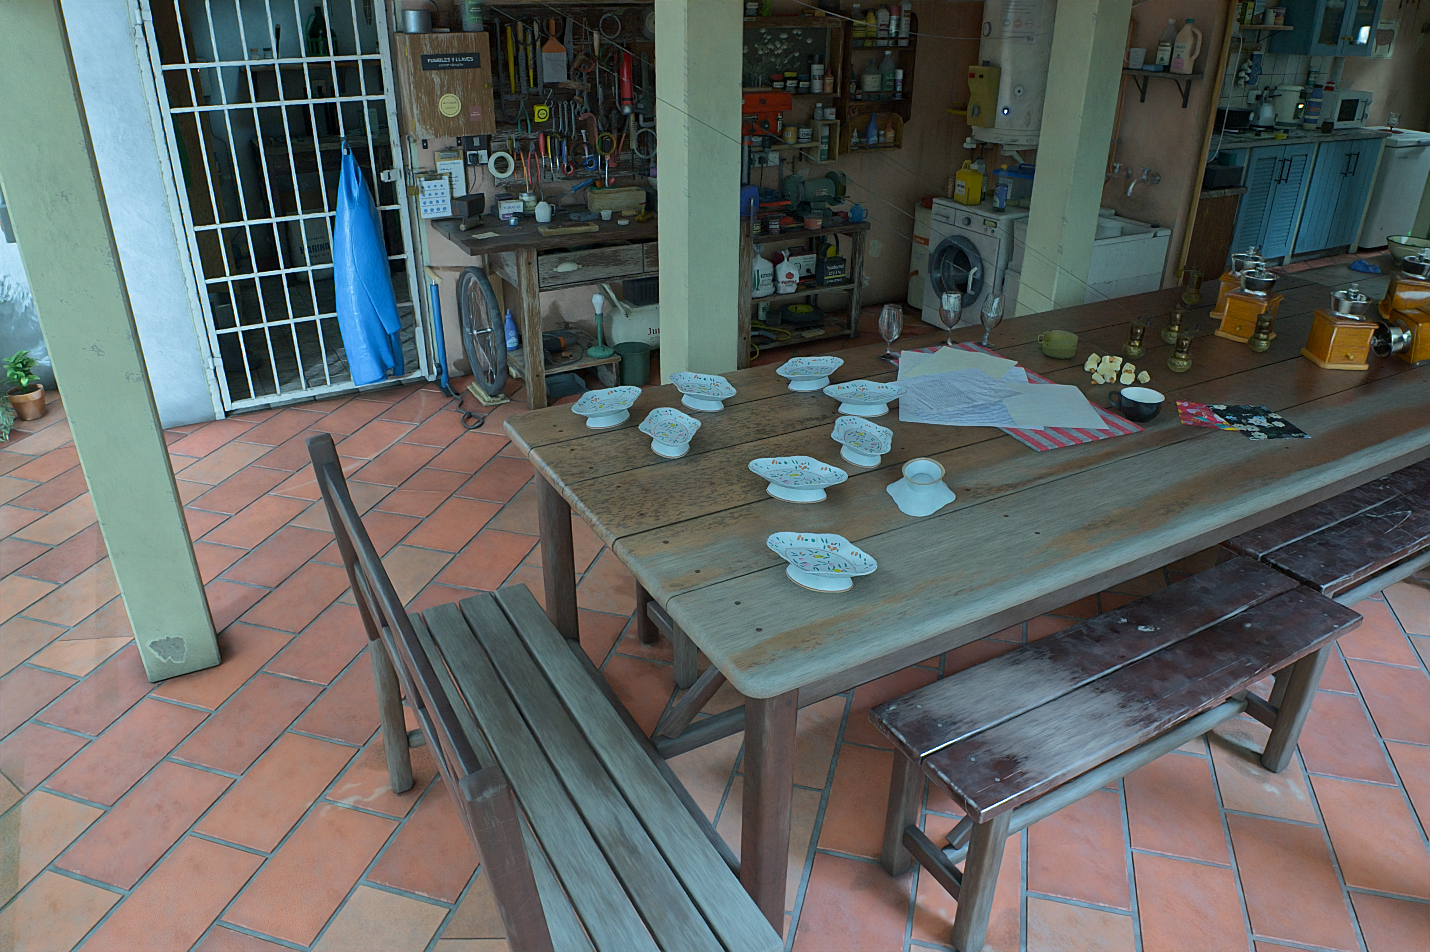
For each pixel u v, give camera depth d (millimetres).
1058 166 3632
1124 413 2312
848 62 4977
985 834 1756
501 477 3775
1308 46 6461
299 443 4043
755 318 5423
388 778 2336
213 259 5078
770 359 4978
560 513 2370
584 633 2874
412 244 4386
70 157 2073
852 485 2003
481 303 4660
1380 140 6824
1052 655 2051
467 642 2080
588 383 4666
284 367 4850
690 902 1490
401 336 5279
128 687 2621
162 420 4154
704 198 2883
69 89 2023
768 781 1607
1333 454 2152
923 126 5517
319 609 2968
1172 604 2221
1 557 3213
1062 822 2222
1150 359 2699
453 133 4058
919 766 1796
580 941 1424
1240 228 6388
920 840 1985
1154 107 4656
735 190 2923
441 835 2179
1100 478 2037
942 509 1914
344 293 4208
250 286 6168
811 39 4945
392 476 3776
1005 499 1951
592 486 1990
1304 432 2256
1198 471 2070
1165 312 3102
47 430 4154
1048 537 1817
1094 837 2181
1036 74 4685
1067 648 2072
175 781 2309
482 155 4359
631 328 4686
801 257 5196
